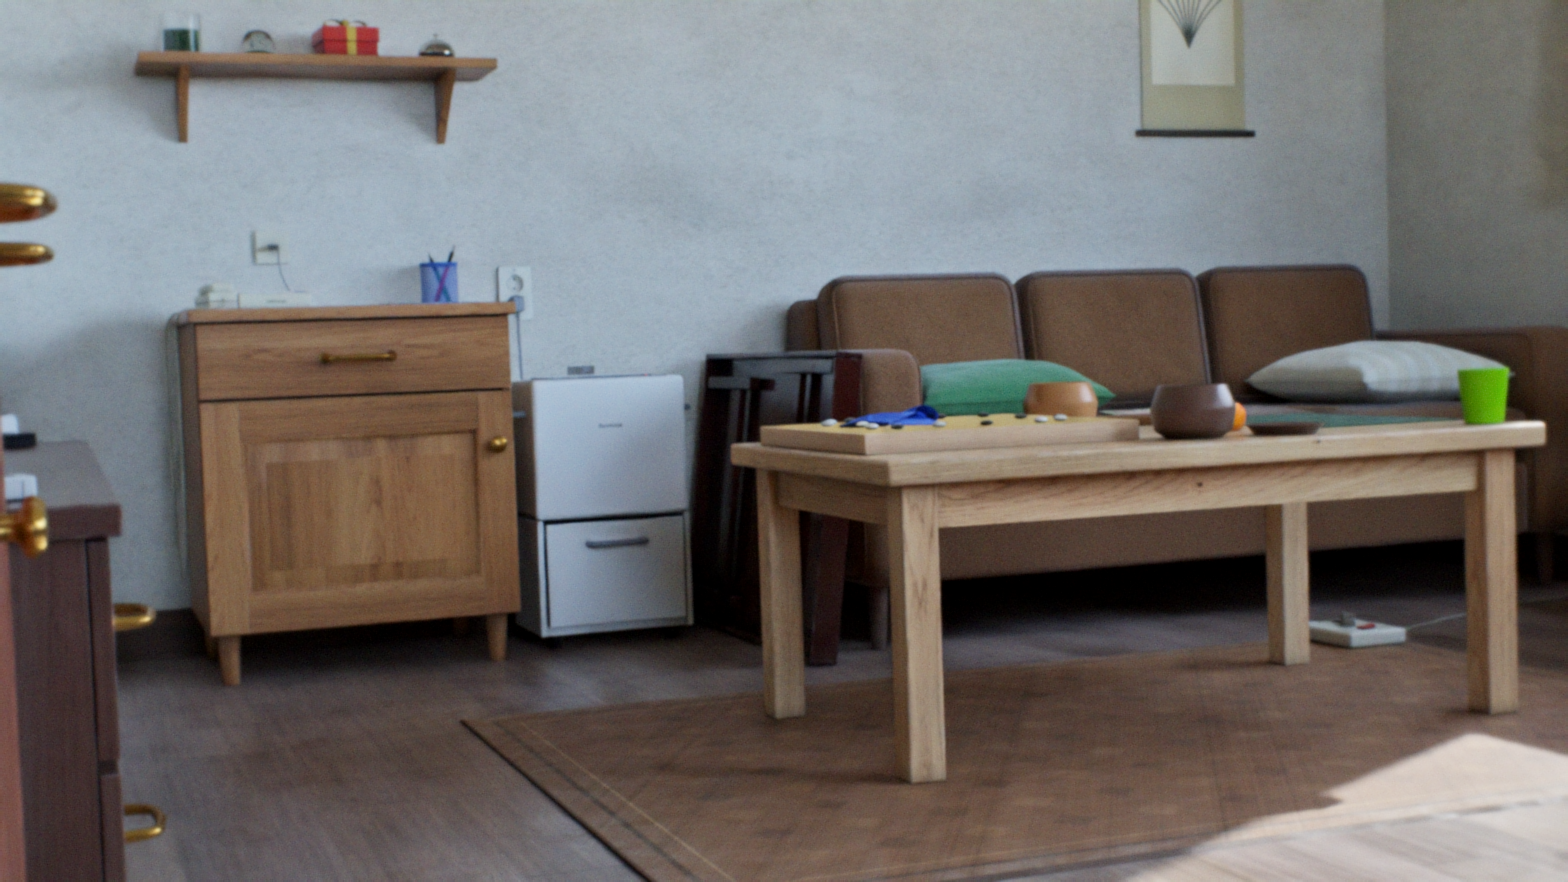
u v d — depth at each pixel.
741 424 4.286
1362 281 4.886
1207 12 4.977
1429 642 3.807
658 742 3.071
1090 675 3.538
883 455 2.786
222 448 3.721
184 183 4.140
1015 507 2.778
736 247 4.570
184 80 4.006
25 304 4.041
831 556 3.763
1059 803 2.580
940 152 4.741
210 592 3.723
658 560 4.146
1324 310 4.803
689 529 4.178
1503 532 3.053
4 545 1.566
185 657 4.170
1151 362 4.616
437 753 3.072
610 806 2.651
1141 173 4.934
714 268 4.553
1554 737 2.883
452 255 4.236
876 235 4.691
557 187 4.417
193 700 3.638
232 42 4.163
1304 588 3.572
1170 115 4.951
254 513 3.752
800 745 3.010
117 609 2.007
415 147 4.304
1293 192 5.091
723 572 4.294
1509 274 4.776
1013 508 2.777
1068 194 4.865
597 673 3.781
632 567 4.127
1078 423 2.924
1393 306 5.191
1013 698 3.339
